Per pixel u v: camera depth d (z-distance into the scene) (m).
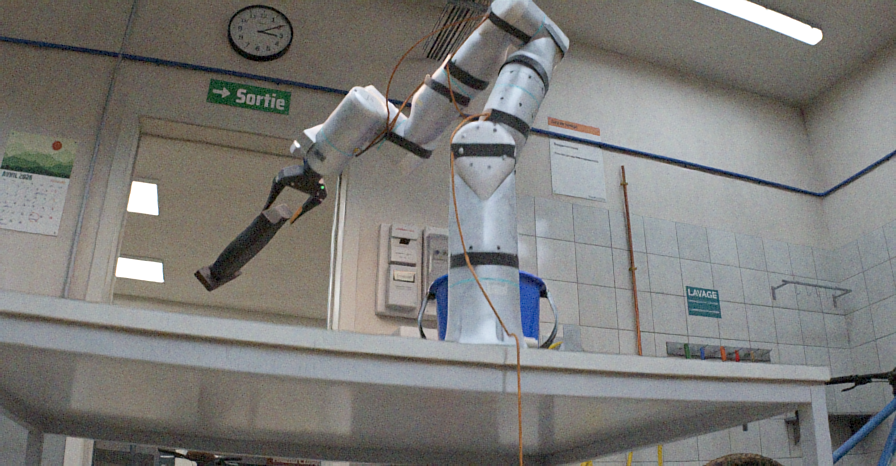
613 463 2.995
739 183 3.905
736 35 3.748
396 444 2.106
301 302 8.063
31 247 2.464
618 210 3.512
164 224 6.059
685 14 3.608
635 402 1.226
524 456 2.388
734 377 1.268
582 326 3.189
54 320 0.926
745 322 3.544
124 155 2.716
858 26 3.602
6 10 2.742
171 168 5.125
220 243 6.461
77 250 2.529
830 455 1.291
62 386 1.408
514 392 1.124
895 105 3.649
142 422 1.852
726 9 3.442
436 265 2.963
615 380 1.192
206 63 3.007
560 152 3.509
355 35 3.339
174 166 5.098
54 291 2.443
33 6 2.797
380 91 3.272
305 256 6.761
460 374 1.105
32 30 2.758
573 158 3.525
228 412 1.613
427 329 2.768
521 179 3.370
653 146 3.759
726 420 1.563
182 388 1.356
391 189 3.107
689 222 3.656
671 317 3.383
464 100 1.585
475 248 1.230
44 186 2.558
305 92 3.131
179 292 7.774
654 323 3.335
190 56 2.991
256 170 5.183
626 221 3.495
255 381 1.268
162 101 2.870
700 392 1.240
